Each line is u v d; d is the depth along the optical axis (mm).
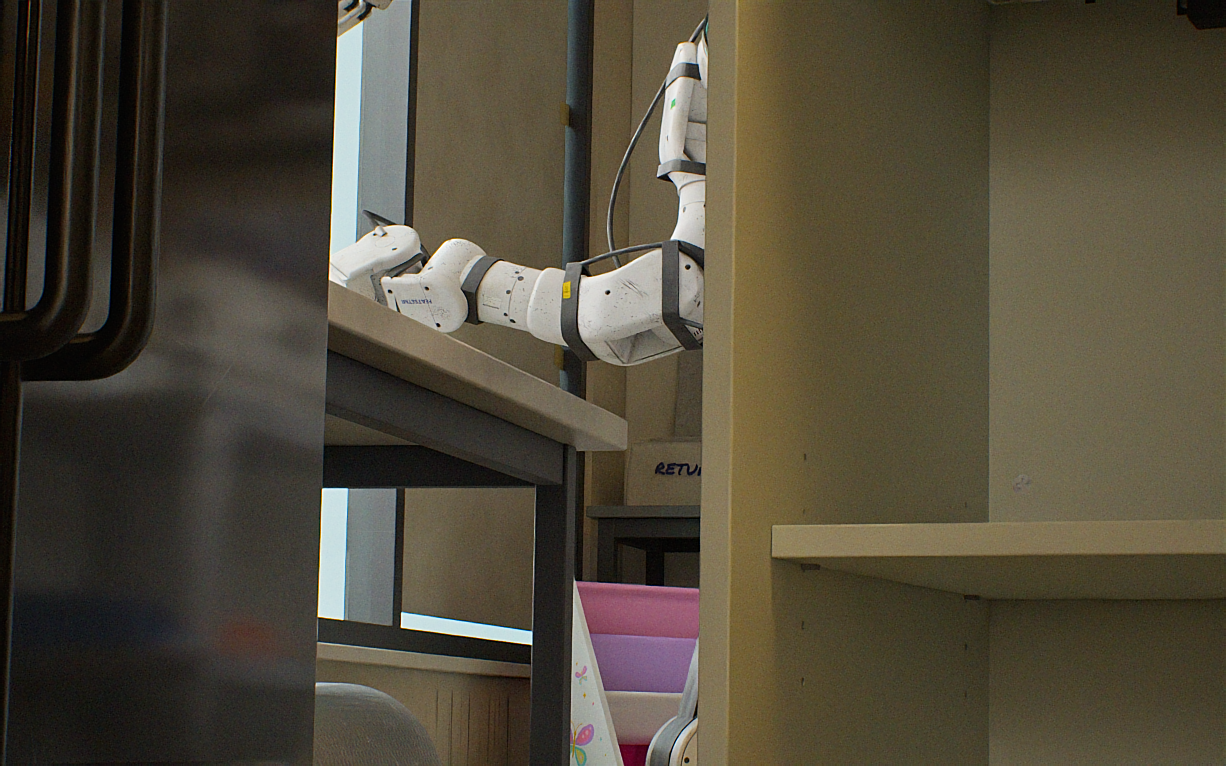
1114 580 1629
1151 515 1842
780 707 1494
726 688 1425
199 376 1679
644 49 6154
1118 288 1871
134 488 1584
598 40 5893
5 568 1432
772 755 1480
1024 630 1867
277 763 1796
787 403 1522
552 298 3247
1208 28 1865
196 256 1677
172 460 1637
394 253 3312
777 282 1514
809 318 1561
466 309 3289
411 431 2655
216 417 1704
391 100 4687
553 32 5730
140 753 1587
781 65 1532
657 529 5506
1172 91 1873
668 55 6137
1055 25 1914
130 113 1468
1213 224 1850
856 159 1649
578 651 4795
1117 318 1869
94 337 1459
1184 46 1874
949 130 1833
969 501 1845
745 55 1480
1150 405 1852
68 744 1496
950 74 1839
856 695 1613
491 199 5281
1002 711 1866
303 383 1852
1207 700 1811
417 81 4853
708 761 1423
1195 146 1862
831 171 1606
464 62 5124
